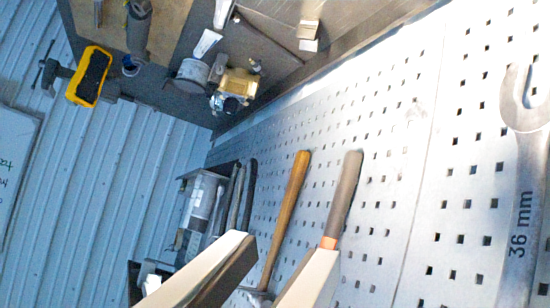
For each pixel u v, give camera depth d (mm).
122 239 2158
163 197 2262
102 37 1261
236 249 87
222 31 1047
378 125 633
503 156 374
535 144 283
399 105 650
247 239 90
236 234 92
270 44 1008
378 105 653
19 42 2078
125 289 2125
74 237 2069
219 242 89
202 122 2080
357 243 575
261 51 1103
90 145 2163
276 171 1013
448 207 428
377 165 598
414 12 642
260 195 1066
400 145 558
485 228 367
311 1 808
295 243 769
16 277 1925
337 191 624
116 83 1806
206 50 1124
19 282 1926
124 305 2109
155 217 2236
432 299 398
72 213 2079
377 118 643
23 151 2003
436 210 445
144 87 1748
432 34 564
